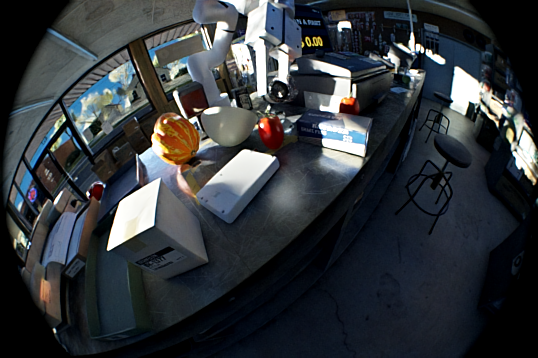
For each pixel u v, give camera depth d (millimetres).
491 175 650
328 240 551
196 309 140
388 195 1232
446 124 1775
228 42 445
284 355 567
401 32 2043
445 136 642
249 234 211
